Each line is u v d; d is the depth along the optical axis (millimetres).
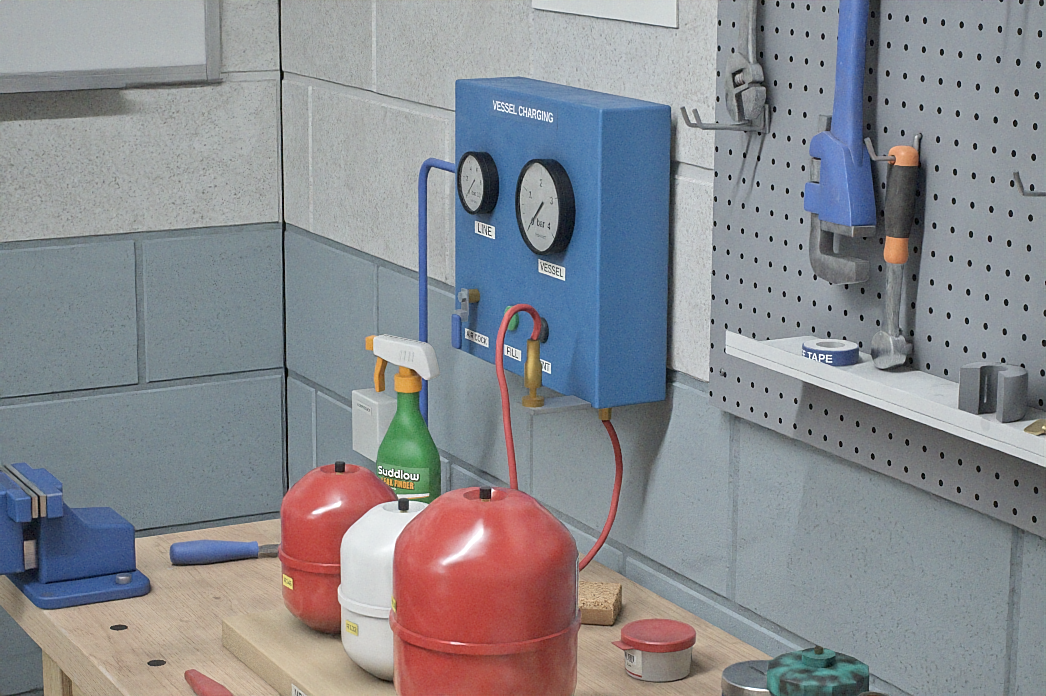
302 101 3337
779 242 2243
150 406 3403
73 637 2385
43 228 3274
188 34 3307
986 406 1913
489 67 2805
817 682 1894
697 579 2487
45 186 3264
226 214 3402
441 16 2908
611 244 2413
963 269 1996
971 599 2068
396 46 3035
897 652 2176
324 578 2264
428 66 2955
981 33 1944
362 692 2154
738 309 2319
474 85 2624
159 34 3286
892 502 2160
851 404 2162
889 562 2173
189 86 3337
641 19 2470
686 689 2251
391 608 2049
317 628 2298
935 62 2002
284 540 2290
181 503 3457
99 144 3290
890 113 2066
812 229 2123
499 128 2578
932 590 2118
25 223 3260
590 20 2576
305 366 3424
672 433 2504
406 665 1999
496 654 1957
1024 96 1903
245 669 2297
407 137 3032
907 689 2167
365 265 3193
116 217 3322
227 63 3358
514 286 2583
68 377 3334
